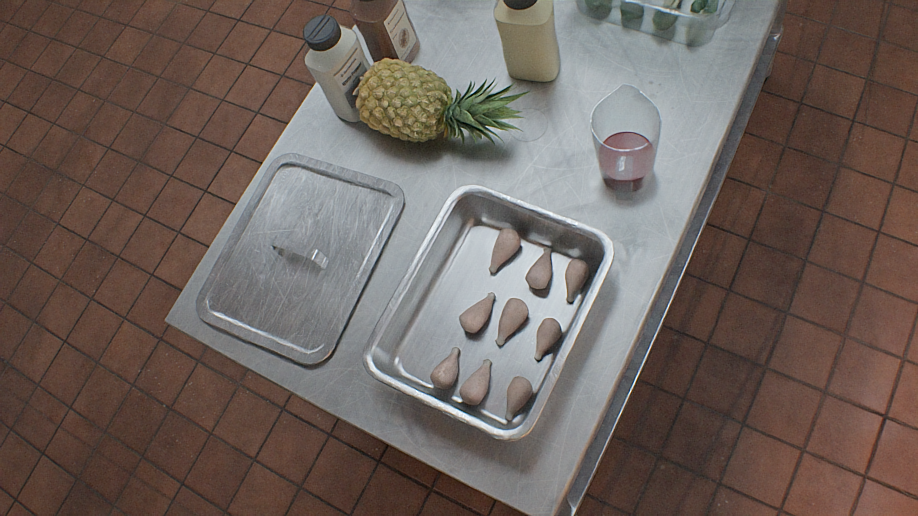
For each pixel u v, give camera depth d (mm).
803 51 2251
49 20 3005
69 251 2490
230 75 2657
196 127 2591
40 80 2866
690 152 1190
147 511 2069
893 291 1911
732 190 2116
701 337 1970
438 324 1156
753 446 1834
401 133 1238
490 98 1196
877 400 1813
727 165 1888
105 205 2537
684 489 1827
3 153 2747
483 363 1109
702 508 1800
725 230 2074
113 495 2107
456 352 1121
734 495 1797
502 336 1115
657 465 1863
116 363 2280
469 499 1920
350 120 1331
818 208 2044
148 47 2805
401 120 1214
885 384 1824
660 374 1953
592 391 1071
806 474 1780
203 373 2208
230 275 1263
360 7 1247
